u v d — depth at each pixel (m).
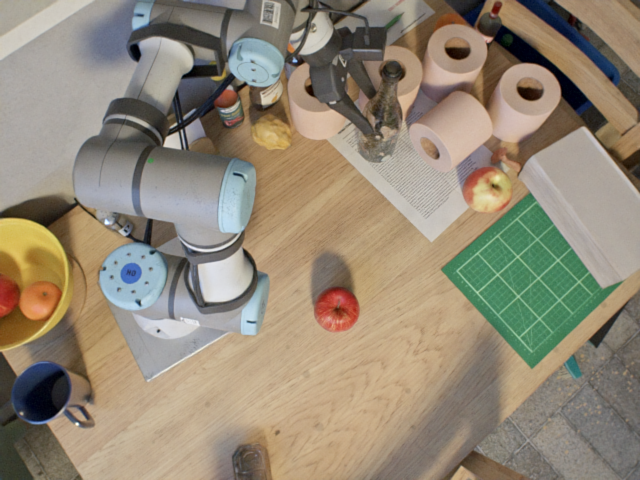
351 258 0.938
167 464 0.841
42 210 0.939
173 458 0.843
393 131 0.881
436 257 0.938
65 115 0.799
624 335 1.633
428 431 0.853
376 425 0.856
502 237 0.945
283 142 0.963
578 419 1.562
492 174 0.909
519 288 0.918
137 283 0.699
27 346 0.889
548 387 1.589
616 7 0.865
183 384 0.877
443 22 1.028
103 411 0.865
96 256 0.942
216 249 0.571
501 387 0.872
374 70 0.934
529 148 0.998
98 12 0.695
